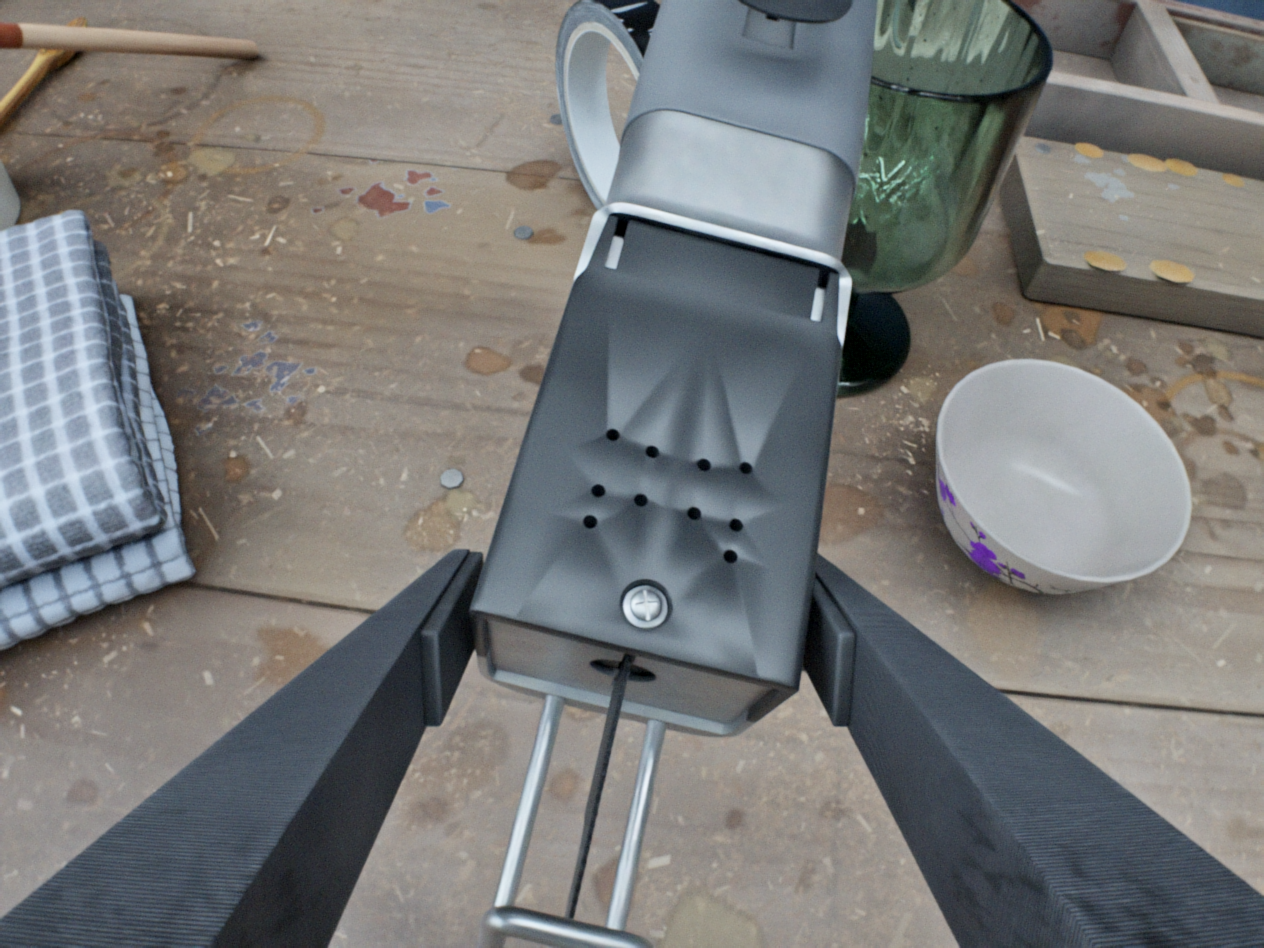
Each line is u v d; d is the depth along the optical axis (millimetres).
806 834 276
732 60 135
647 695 117
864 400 381
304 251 416
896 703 79
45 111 477
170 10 546
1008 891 54
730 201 125
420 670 93
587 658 107
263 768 61
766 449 107
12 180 440
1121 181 439
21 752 274
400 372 376
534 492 100
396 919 255
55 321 297
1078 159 448
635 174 126
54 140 461
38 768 271
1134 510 321
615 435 106
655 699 118
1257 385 402
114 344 323
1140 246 409
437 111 487
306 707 72
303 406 363
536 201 445
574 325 111
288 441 352
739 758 289
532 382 376
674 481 103
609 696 122
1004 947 54
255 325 387
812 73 136
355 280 406
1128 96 442
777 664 95
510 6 560
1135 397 392
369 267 412
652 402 107
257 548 324
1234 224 427
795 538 102
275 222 427
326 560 323
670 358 111
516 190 450
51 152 455
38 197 432
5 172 412
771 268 118
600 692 121
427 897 259
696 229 118
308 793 58
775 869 269
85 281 314
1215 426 385
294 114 480
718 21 139
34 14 543
